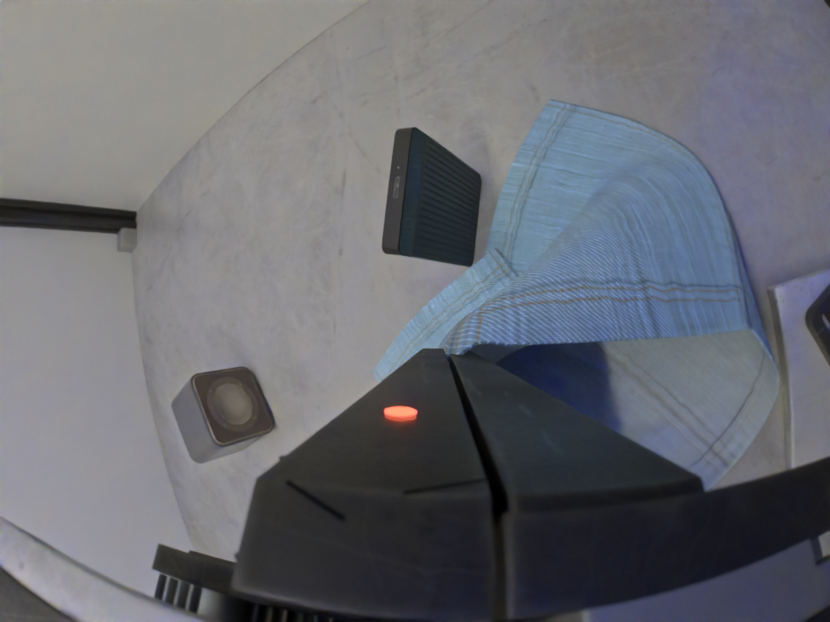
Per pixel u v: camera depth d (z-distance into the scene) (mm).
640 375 256
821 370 172
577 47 266
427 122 337
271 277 441
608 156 257
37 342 468
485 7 303
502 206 304
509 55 296
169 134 493
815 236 184
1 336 404
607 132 259
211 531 564
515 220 299
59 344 507
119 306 638
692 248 153
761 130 199
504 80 300
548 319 118
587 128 267
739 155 212
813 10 147
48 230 514
